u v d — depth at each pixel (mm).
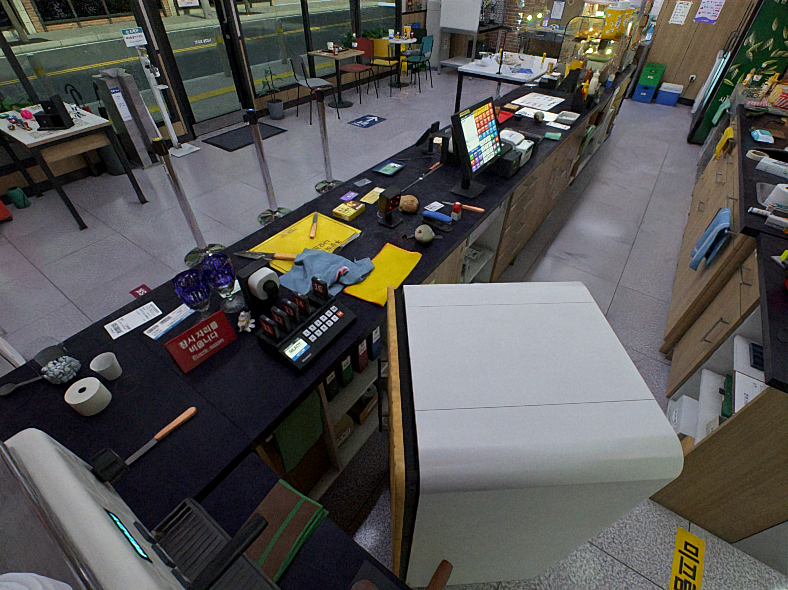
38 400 938
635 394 754
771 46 3965
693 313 2003
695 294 1986
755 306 1419
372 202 1719
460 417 711
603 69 3039
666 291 2661
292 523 740
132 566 318
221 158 4200
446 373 785
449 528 831
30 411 915
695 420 1653
